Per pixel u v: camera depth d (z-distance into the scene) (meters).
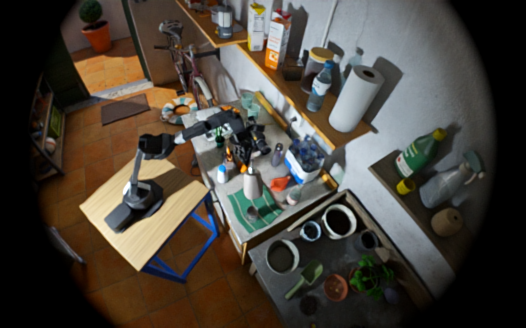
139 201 0.895
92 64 3.182
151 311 1.351
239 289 1.530
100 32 3.114
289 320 0.784
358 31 0.728
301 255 0.958
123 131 2.368
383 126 0.781
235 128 0.719
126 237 0.863
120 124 2.429
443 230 0.522
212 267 1.609
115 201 0.958
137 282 1.461
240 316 1.414
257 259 0.929
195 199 1.017
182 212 0.969
